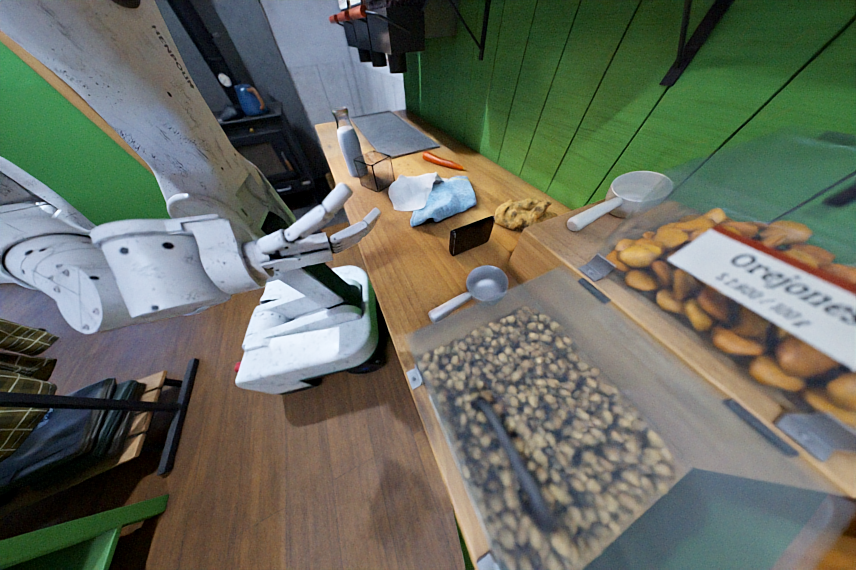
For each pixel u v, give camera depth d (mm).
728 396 164
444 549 702
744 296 150
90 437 749
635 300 218
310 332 826
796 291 130
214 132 378
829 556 152
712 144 277
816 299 125
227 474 849
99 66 252
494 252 410
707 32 250
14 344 652
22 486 710
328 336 811
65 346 1248
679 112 292
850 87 196
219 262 215
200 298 214
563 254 265
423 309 336
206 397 1035
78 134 1002
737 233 143
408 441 889
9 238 221
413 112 1062
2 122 900
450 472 213
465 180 566
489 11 495
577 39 365
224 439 923
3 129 913
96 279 201
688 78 276
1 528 782
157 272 195
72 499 823
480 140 684
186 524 766
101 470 772
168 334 1267
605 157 390
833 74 200
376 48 606
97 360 1183
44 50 234
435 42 713
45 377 720
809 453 139
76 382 1111
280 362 756
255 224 448
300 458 870
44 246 226
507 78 515
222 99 1696
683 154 303
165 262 199
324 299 760
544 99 452
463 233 367
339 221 1923
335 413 966
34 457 705
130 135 311
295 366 747
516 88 503
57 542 566
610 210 280
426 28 579
